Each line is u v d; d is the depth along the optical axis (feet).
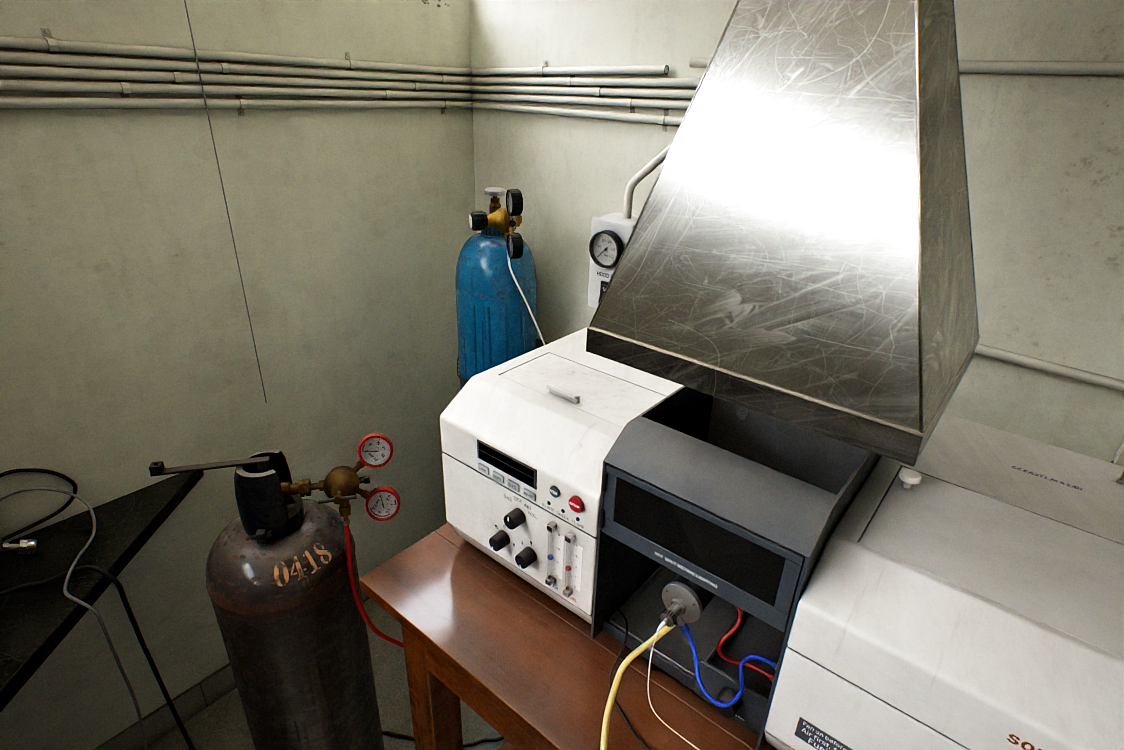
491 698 2.952
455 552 3.777
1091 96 3.332
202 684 5.774
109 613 4.951
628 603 3.328
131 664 5.219
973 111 3.678
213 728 5.708
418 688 3.721
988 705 1.908
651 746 2.711
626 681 3.001
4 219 3.761
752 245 2.160
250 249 4.963
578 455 2.942
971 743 1.984
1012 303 3.853
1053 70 3.344
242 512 3.518
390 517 3.807
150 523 4.496
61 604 3.783
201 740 5.602
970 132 3.718
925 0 1.837
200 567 5.447
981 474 2.763
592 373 3.591
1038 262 3.705
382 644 6.610
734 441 3.372
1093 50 3.272
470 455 3.317
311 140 5.086
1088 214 3.491
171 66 4.128
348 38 5.073
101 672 5.042
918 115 1.802
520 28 5.586
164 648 5.409
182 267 4.613
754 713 2.689
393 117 5.608
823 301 2.036
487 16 5.783
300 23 4.749
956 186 2.258
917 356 1.885
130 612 4.171
